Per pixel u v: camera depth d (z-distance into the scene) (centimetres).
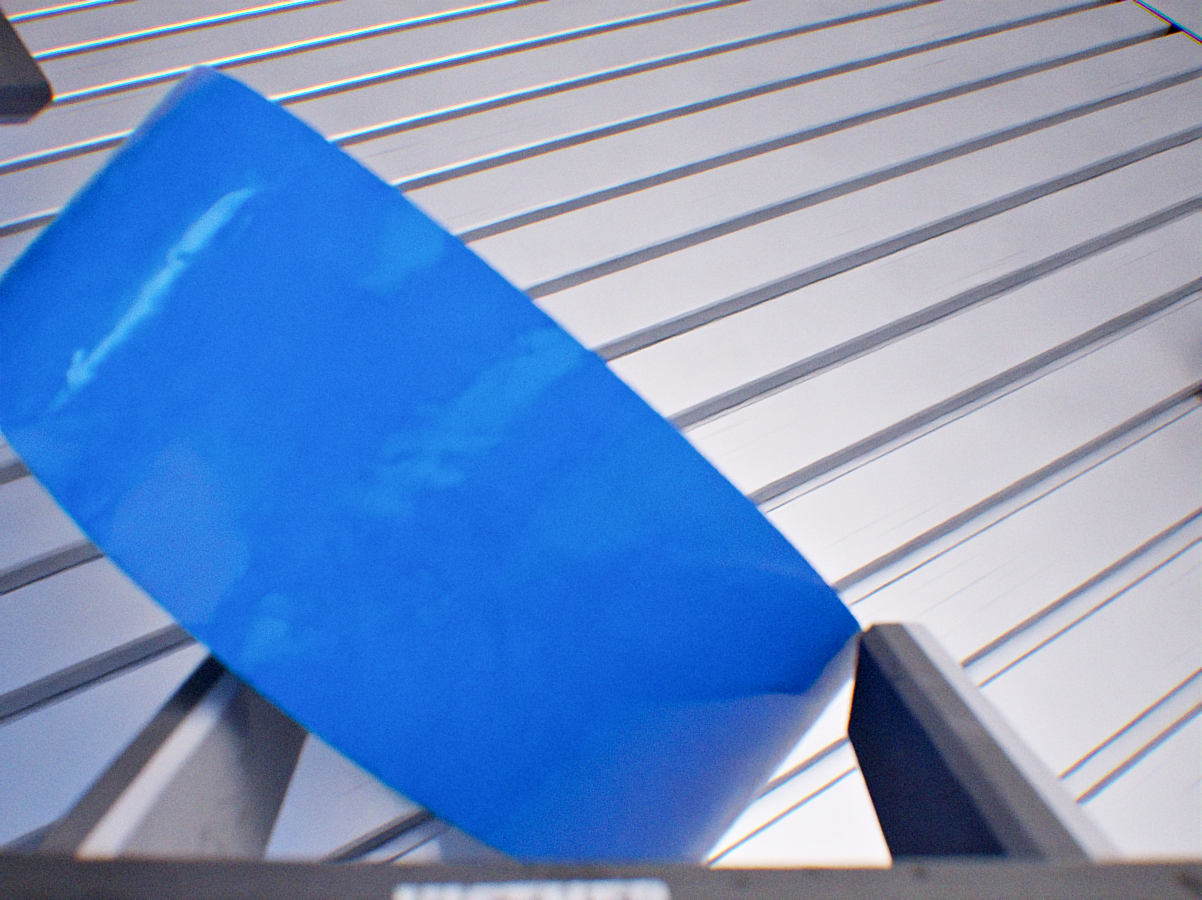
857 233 44.3
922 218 45.5
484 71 49.9
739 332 39.5
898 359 39.4
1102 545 34.4
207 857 6.0
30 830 25.2
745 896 5.8
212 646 9.1
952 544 35.3
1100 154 50.6
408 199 9.6
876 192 46.4
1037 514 35.0
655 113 49.1
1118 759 30.6
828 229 44.3
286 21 51.4
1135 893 5.8
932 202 46.4
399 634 9.3
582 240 42.2
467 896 5.7
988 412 38.0
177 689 10.1
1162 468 37.0
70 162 42.5
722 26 55.2
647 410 9.7
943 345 40.2
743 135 48.4
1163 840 27.8
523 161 45.4
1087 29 59.6
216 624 9.1
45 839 7.5
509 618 9.6
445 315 9.4
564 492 9.6
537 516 9.5
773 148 49.2
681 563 10.1
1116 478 36.5
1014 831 8.1
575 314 39.3
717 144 47.7
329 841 25.8
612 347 38.8
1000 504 36.7
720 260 42.2
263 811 11.0
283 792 11.8
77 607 29.3
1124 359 40.7
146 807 8.0
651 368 37.8
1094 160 50.2
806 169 47.1
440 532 9.3
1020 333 41.1
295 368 9.4
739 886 5.9
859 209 45.5
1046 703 30.3
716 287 41.1
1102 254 45.1
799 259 42.7
